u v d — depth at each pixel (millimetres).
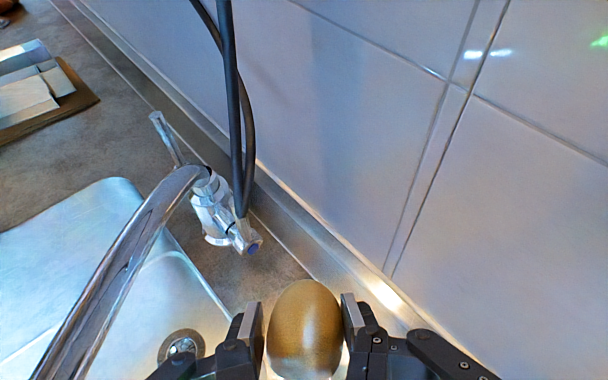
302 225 339
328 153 257
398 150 194
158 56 463
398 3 141
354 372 106
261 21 226
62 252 544
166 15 353
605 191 121
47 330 623
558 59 109
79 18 667
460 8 123
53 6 846
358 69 181
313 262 378
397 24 147
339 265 318
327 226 333
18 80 567
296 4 190
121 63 594
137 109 603
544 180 136
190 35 334
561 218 140
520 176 143
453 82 142
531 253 162
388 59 162
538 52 112
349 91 197
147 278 681
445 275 229
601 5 94
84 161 533
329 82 207
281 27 212
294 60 222
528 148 134
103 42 613
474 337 245
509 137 137
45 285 561
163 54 440
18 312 557
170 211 266
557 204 138
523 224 156
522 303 187
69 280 588
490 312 214
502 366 239
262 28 229
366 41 166
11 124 573
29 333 600
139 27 454
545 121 123
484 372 108
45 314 598
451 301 242
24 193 498
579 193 128
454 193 179
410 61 153
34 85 583
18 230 474
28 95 587
